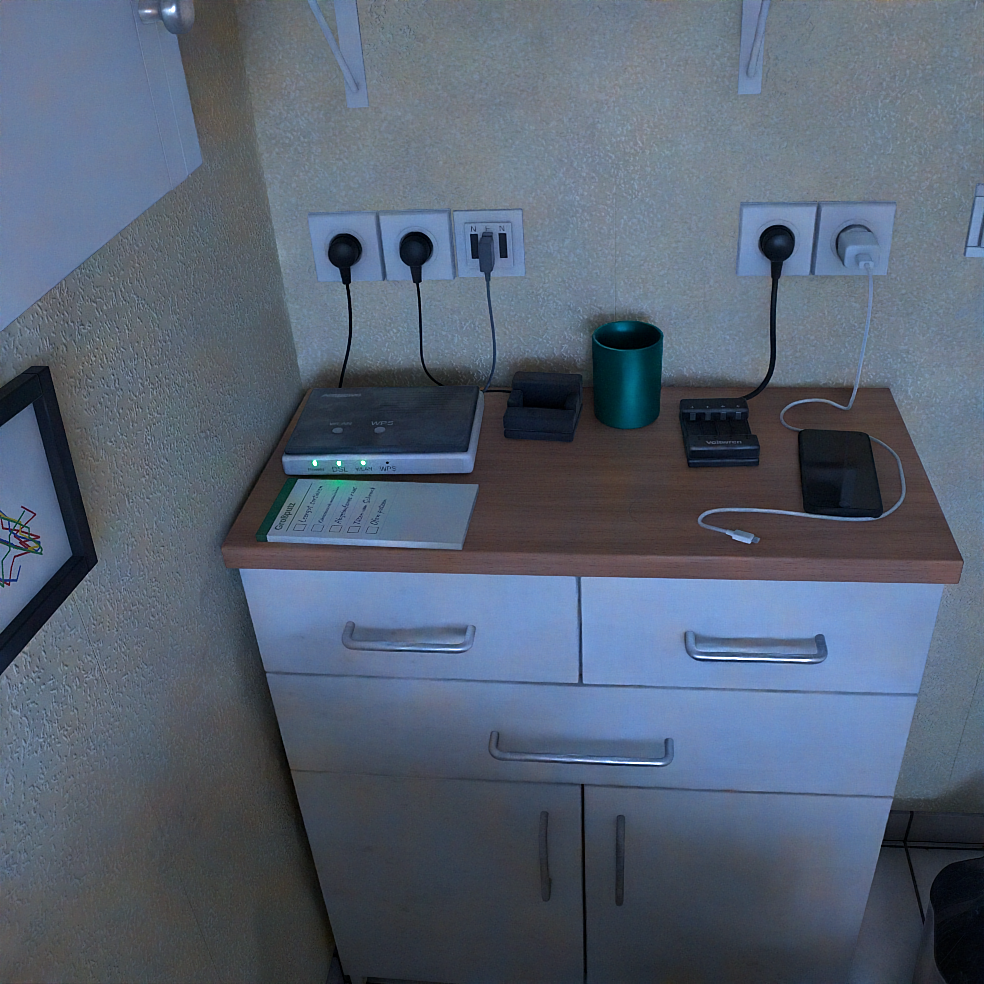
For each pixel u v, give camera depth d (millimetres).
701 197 1133
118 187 540
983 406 1233
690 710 1089
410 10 1059
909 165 1087
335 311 1264
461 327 1256
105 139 524
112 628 841
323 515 1048
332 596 1057
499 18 1054
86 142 506
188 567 988
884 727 1072
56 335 751
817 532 985
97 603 816
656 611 1019
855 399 1196
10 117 441
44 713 740
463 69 1086
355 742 1178
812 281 1172
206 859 1034
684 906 1280
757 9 1014
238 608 1118
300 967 1341
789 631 1014
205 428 1024
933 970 1328
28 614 689
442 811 1229
